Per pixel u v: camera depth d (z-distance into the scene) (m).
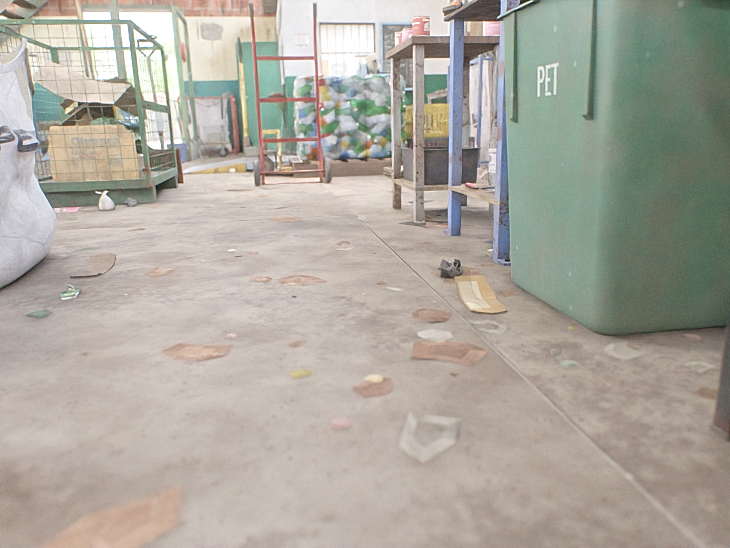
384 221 2.586
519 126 1.376
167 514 0.639
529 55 1.283
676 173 1.046
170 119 4.326
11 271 1.615
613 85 0.999
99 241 2.292
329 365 1.033
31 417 0.872
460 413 0.849
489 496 0.658
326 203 3.260
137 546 0.591
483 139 5.468
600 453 0.737
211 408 0.885
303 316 1.307
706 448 0.742
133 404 0.905
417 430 0.799
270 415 0.858
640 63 0.973
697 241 1.097
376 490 0.675
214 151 9.907
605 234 1.080
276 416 0.855
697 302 1.140
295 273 1.699
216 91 10.592
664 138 1.022
